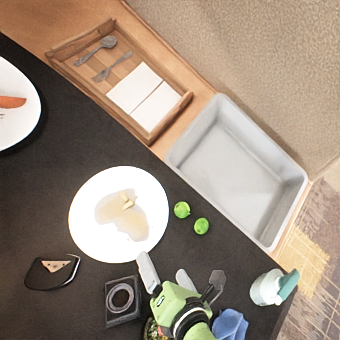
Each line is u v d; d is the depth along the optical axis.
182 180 0.943
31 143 0.814
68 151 0.836
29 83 0.831
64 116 0.858
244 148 1.407
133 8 1.346
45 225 0.773
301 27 0.958
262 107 1.310
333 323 1.825
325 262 1.922
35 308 0.730
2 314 0.717
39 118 0.836
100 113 0.897
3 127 0.792
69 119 0.861
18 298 0.728
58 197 0.798
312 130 1.233
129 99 1.231
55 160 0.820
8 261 0.739
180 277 0.682
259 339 0.906
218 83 1.372
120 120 1.194
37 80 0.863
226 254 0.936
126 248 0.812
